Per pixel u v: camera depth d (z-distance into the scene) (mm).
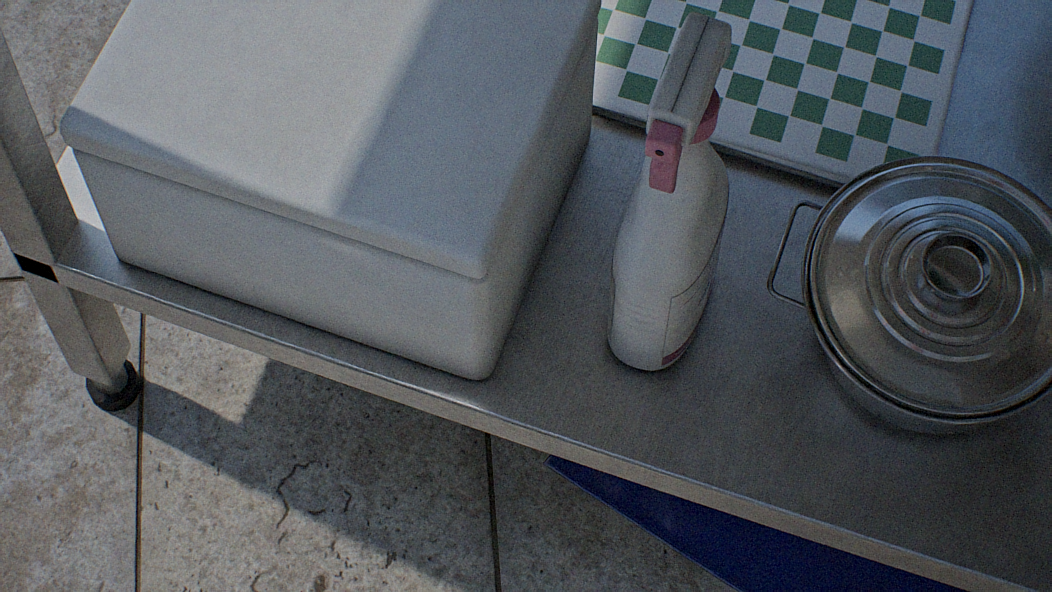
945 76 1203
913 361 1036
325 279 1052
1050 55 1227
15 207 1087
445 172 991
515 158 995
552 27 1038
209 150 998
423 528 1315
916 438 1088
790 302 1078
